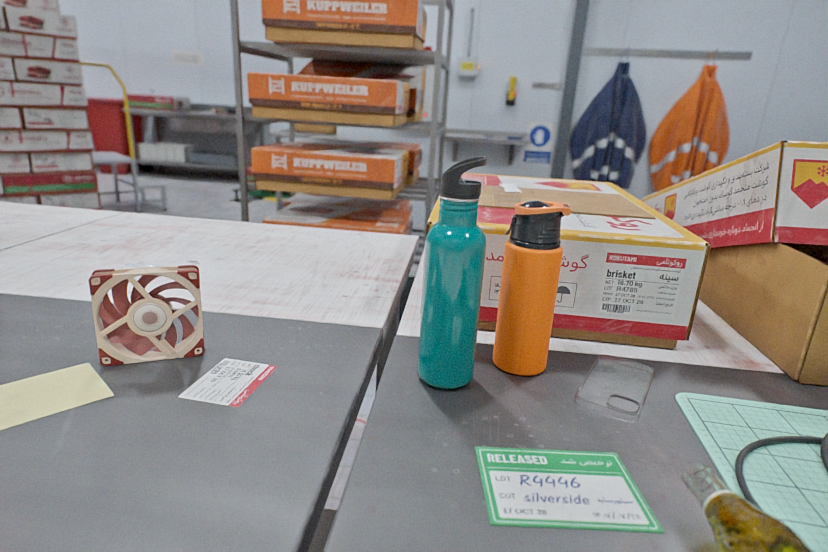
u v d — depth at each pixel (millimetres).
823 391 720
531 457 546
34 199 4145
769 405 672
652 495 506
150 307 673
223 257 1130
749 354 815
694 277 769
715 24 3615
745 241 870
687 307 783
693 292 775
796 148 796
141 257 1100
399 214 2507
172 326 700
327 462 523
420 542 436
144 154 6941
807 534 471
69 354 702
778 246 799
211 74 7108
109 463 508
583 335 824
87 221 1350
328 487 521
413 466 524
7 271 982
